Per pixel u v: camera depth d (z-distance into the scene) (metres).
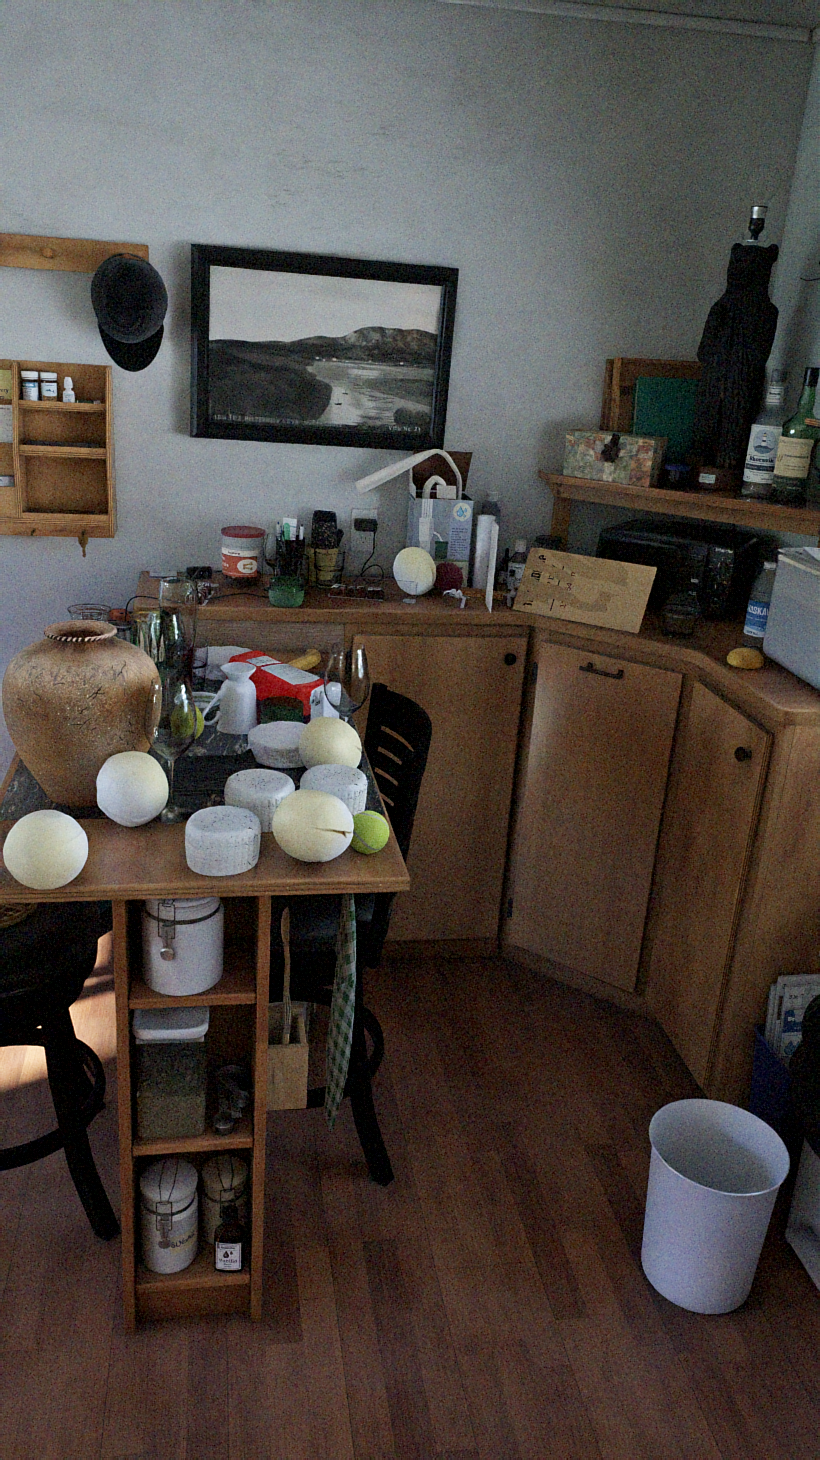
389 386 2.811
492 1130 2.487
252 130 2.607
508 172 2.729
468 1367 1.929
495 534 2.688
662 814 2.677
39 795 1.838
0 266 2.620
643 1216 2.278
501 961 3.140
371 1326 1.993
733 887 2.343
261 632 2.666
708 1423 1.863
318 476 2.908
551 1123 2.521
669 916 2.667
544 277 2.828
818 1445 1.841
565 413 2.957
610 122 2.728
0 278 2.629
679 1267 2.042
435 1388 1.889
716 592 2.728
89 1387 1.854
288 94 2.594
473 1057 2.726
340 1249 2.149
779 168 2.831
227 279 2.662
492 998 2.967
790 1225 2.226
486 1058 2.726
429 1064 2.690
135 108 2.554
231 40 2.539
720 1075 2.451
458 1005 2.927
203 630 2.641
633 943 2.805
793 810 2.239
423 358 2.800
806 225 2.778
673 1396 1.904
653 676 2.590
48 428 2.754
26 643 2.936
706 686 2.479
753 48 2.724
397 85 2.624
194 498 2.876
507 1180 2.347
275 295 2.692
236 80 2.567
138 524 2.876
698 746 2.508
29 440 2.757
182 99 2.563
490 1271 2.123
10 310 2.655
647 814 2.690
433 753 2.830
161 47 2.521
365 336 2.759
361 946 2.151
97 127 2.555
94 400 2.735
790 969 2.379
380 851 1.724
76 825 1.529
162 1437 1.782
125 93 2.541
